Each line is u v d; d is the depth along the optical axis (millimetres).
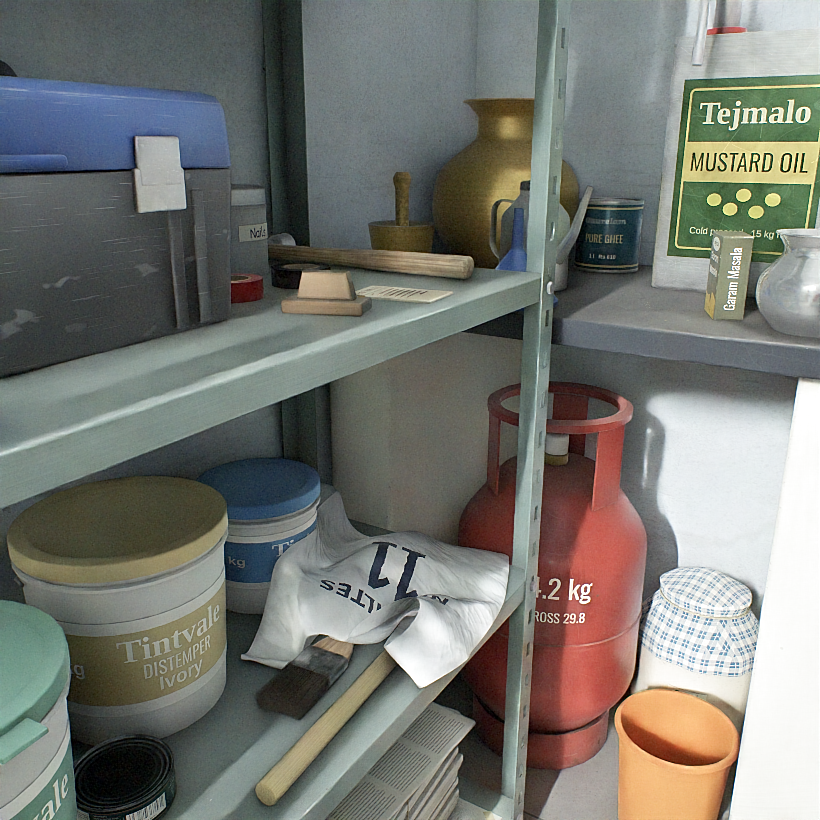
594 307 1058
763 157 1079
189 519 763
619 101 1404
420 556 1017
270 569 939
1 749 476
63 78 814
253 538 920
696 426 1481
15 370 509
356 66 1214
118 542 718
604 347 970
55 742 547
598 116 1429
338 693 818
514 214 1047
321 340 609
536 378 945
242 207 866
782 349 866
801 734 1003
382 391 1209
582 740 1355
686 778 1113
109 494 817
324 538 1031
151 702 737
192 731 764
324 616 885
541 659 1253
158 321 606
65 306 532
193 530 741
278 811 673
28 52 778
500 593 996
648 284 1239
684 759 1273
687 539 1547
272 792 671
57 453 408
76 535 731
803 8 1227
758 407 1414
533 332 969
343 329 646
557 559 1208
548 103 887
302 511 944
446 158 1484
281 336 622
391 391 1208
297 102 1062
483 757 1384
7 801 506
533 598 1061
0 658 555
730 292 971
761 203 1095
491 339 1477
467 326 775
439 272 898
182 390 483
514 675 1120
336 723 753
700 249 1152
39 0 779
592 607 1228
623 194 1442
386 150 1317
